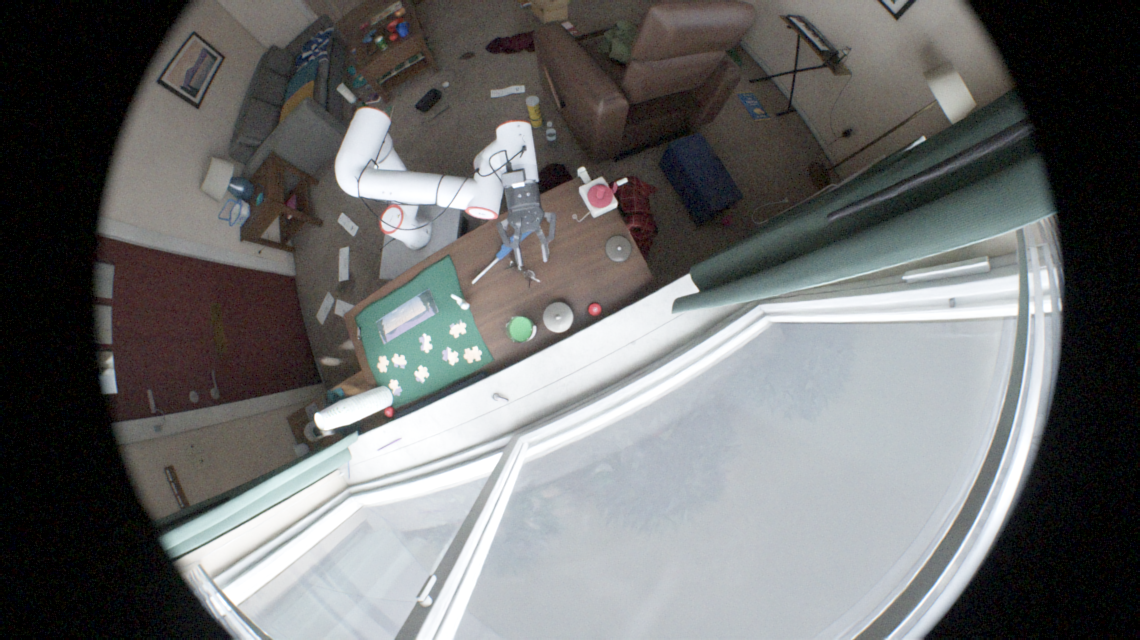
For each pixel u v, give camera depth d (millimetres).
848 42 837
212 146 685
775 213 1622
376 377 890
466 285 919
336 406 622
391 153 680
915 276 241
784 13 1128
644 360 818
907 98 674
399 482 745
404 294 915
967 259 144
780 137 1676
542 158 1648
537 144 1657
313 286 1589
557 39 1062
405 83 1728
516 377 814
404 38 1285
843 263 202
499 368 897
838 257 209
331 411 592
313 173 1590
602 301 914
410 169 1652
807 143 1677
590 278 920
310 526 456
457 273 923
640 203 1508
